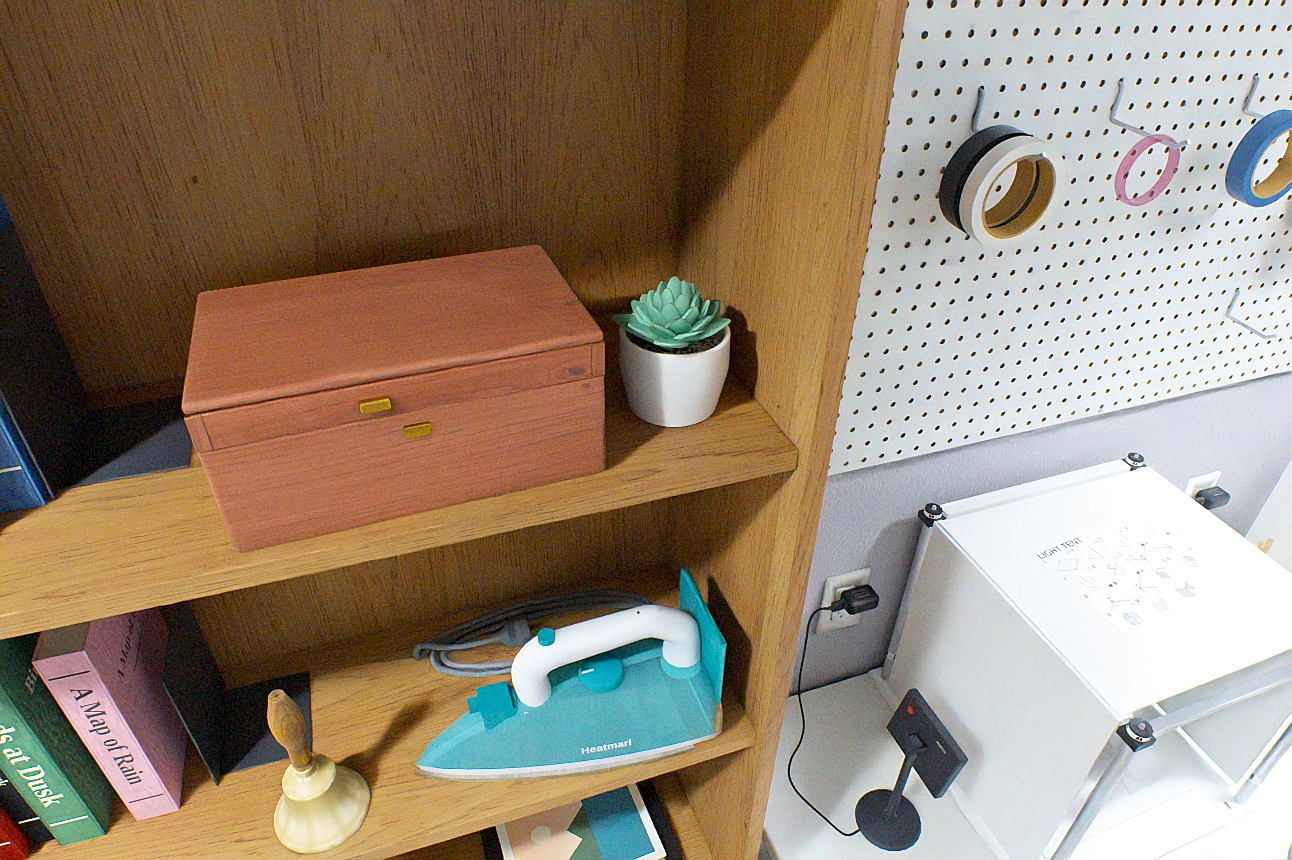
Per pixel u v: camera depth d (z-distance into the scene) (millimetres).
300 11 550
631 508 910
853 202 474
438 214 659
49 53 513
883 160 777
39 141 538
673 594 934
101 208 573
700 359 569
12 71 511
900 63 727
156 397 633
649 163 696
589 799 1059
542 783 739
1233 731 1113
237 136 579
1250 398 1276
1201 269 1024
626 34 631
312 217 627
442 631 874
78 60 521
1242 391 1256
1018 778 996
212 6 531
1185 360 1119
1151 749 1175
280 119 582
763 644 728
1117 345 1049
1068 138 837
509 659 854
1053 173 747
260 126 580
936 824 1096
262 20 545
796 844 1072
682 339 571
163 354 645
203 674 751
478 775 737
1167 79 838
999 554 1022
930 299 895
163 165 572
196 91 554
